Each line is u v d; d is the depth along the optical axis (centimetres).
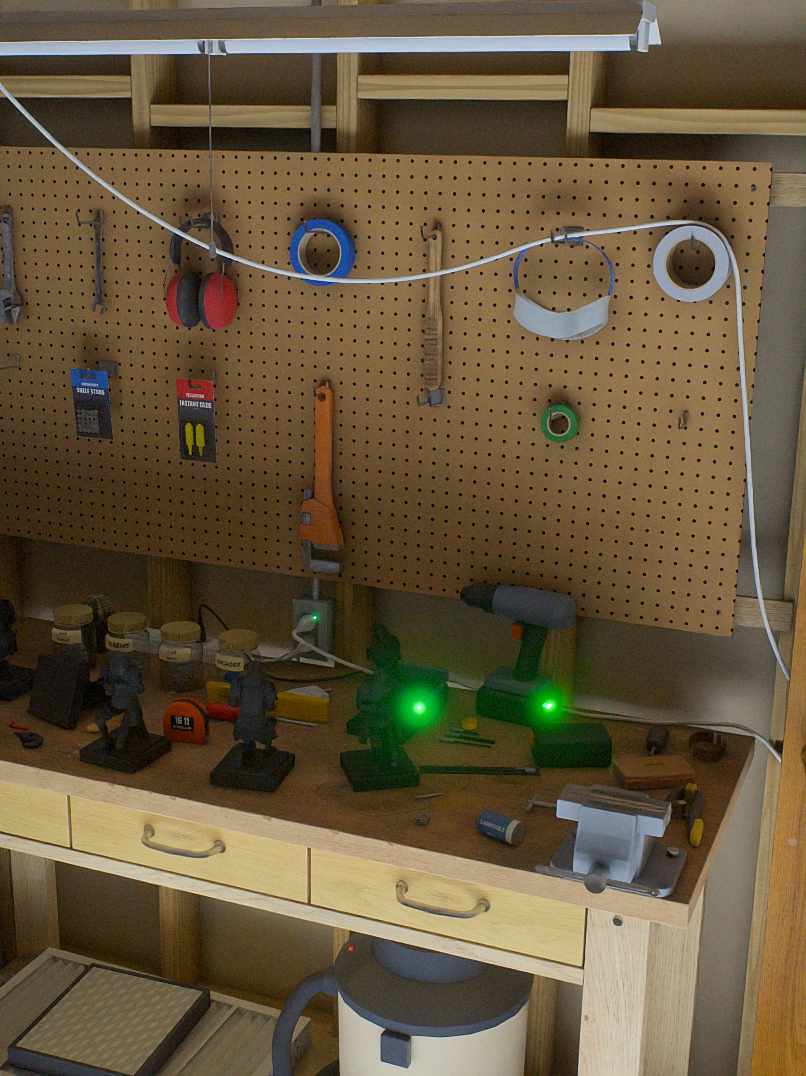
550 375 231.3
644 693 254.2
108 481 269.8
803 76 218.6
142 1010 271.3
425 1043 224.8
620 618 237.3
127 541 271.6
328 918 213.2
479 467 240.1
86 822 226.7
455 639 265.9
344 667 264.2
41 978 288.7
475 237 230.3
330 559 252.9
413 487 245.7
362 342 242.6
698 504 227.3
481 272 231.4
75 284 261.6
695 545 229.2
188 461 261.8
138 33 197.7
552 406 229.7
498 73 236.4
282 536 258.2
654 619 235.0
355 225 237.7
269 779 212.4
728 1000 263.1
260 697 213.7
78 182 255.9
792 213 224.3
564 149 235.4
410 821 204.5
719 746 231.3
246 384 253.2
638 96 228.7
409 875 205.8
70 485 273.4
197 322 250.0
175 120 249.4
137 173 250.9
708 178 214.2
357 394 245.4
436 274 222.7
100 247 255.4
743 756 228.5
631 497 231.3
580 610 239.6
